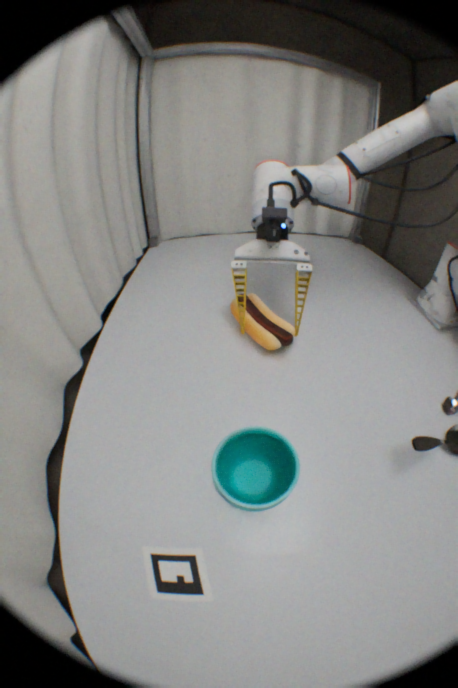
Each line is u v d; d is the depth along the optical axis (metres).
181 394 0.287
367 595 0.089
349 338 0.386
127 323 0.395
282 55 0.234
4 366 0.126
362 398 0.290
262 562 0.139
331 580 0.115
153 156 0.533
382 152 0.254
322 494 0.195
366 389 0.302
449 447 0.202
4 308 0.135
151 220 0.695
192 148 0.554
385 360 0.348
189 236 0.817
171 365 0.324
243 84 0.366
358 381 0.313
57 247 0.225
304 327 0.403
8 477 0.087
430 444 0.179
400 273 0.681
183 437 0.242
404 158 0.756
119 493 0.176
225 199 0.732
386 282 0.595
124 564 0.112
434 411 0.264
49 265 0.221
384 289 0.555
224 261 0.615
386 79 0.320
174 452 0.226
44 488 0.141
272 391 0.299
